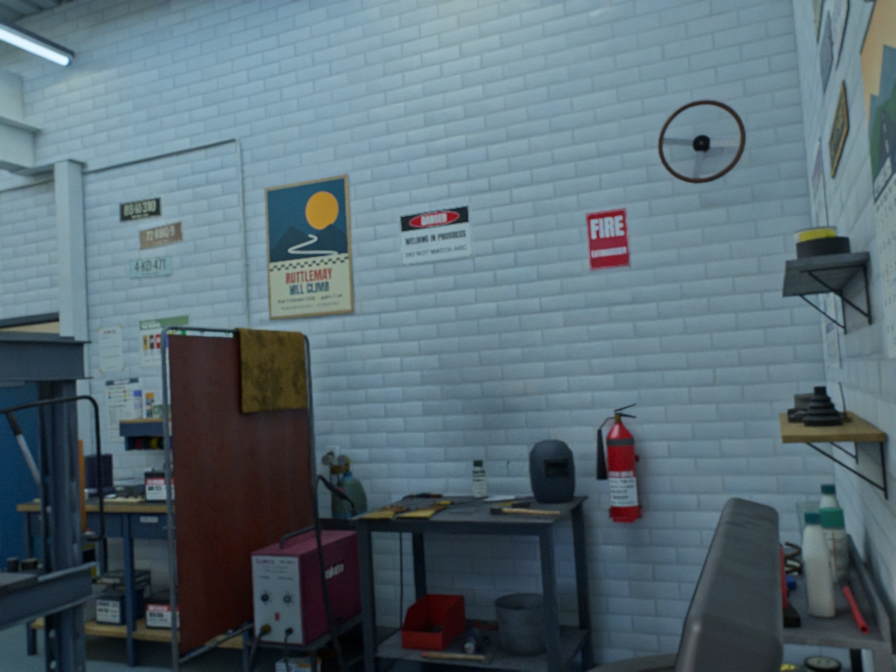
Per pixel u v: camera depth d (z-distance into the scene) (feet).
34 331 21.019
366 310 14.666
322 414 14.988
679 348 12.377
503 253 13.610
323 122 15.168
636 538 12.560
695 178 12.106
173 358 11.591
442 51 14.188
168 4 16.832
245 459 12.974
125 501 14.177
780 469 11.741
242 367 12.928
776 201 11.869
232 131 16.046
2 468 19.334
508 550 13.416
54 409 9.253
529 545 13.269
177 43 16.700
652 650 12.415
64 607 8.552
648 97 12.687
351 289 14.780
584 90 13.110
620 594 12.636
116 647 15.194
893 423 5.164
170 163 16.683
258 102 15.804
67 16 18.043
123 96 17.278
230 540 12.418
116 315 17.184
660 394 12.473
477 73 13.900
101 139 17.507
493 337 13.636
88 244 17.582
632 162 12.756
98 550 17.192
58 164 17.413
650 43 12.695
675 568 12.306
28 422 20.074
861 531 8.061
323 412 14.981
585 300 13.006
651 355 12.547
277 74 15.640
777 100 11.904
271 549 12.126
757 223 11.968
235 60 16.067
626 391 12.693
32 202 18.334
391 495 14.346
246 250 15.818
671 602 12.315
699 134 12.348
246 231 15.837
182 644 11.299
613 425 12.762
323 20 15.239
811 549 6.132
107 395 17.199
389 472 14.380
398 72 14.542
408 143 14.410
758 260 11.951
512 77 13.636
